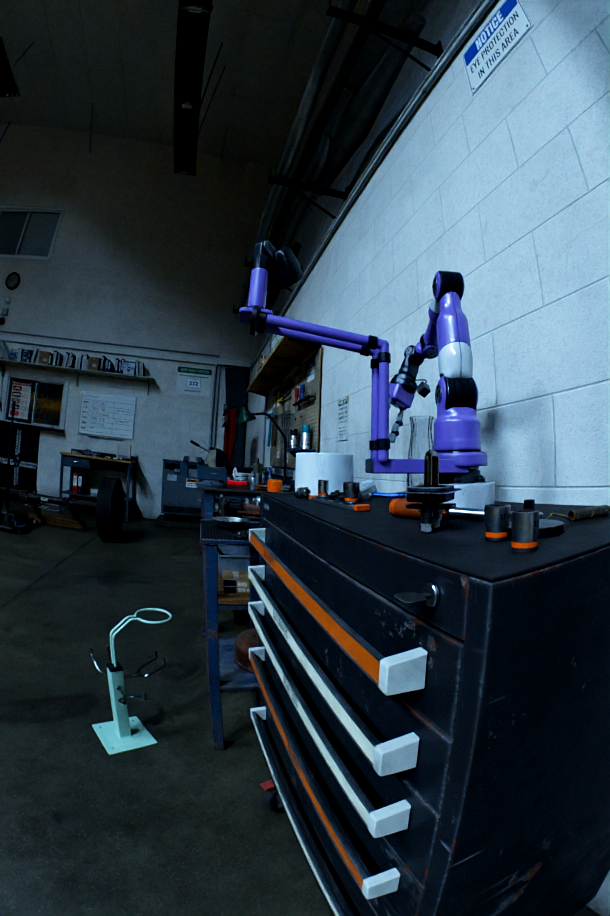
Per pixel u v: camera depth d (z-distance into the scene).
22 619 1.578
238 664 1.264
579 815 0.241
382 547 0.403
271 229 7.600
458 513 0.531
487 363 1.078
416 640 0.317
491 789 0.212
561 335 0.823
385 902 0.224
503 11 0.975
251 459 5.827
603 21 0.614
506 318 1.014
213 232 7.353
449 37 1.597
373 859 0.277
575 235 0.786
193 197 7.339
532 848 0.211
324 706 0.491
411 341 1.521
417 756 0.272
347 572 0.477
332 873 0.356
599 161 0.703
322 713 0.495
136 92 5.870
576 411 0.762
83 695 1.126
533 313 0.916
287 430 3.347
